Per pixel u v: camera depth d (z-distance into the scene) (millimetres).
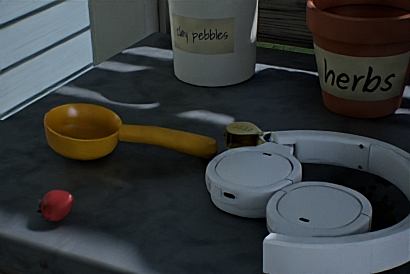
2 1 2083
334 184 594
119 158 702
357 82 739
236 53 831
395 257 527
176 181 662
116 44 1151
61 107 718
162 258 562
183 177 668
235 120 766
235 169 616
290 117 769
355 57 725
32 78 2244
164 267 553
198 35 818
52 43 2291
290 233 536
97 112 729
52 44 2307
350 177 659
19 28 2164
